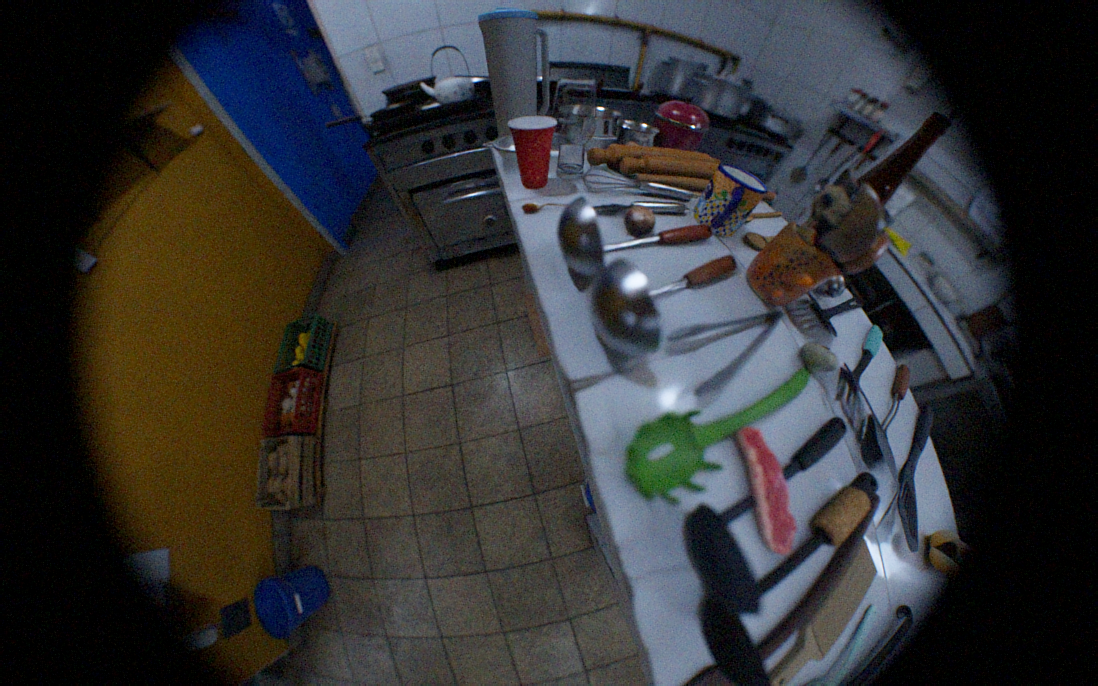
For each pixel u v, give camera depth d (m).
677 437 0.164
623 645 0.485
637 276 0.135
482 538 0.716
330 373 1.036
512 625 0.544
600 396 0.186
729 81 0.552
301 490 0.644
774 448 0.153
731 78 0.674
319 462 0.776
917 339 0.397
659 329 0.135
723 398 0.180
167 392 0.311
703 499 0.141
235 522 0.412
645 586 0.114
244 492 0.505
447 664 0.438
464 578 0.634
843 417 0.156
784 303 0.213
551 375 1.037
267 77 0.537
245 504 0.487
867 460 0.127
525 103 0.351
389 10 0.407
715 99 0.648
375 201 1.921
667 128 0.428
